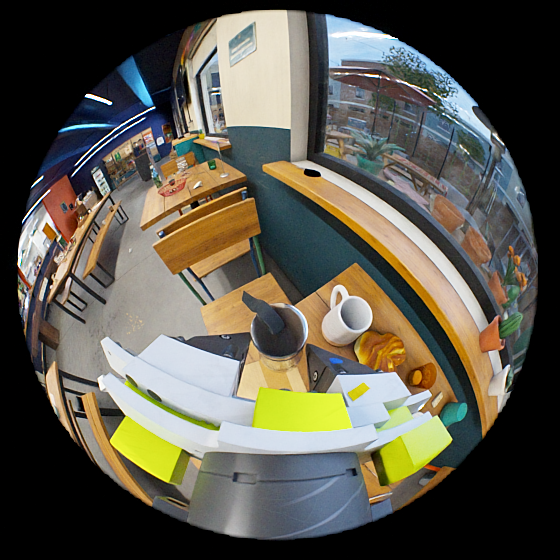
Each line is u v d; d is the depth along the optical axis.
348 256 0.579
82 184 2.793
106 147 2.765
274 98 0.378
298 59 0.185
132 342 0.985
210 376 0.051
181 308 1.188
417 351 0.295
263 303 0.107
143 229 0.671
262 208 1.069
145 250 1.613
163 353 0.052
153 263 1.480
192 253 0.507
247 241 0.927
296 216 0.760
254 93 0.418
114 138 2.793
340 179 0.478
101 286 1.328
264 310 0.103
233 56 0.243
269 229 1.153
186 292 1.271
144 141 4.268
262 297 0.729
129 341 0.986
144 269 1.440
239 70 0.331
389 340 0.289
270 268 1.380
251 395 0.278
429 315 0.328
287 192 0.713
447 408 0.146
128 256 1.588
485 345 0.110
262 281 0.775
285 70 0.235
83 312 1.081
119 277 1.397
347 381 0.061
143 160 2.904
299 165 0.522
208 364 0.056
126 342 0.976
